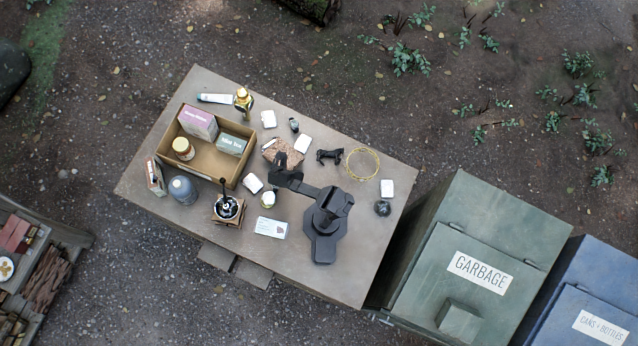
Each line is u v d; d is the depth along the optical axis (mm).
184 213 1831
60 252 2411
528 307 1933
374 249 1941
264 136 1982
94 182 2688
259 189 1902
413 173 2067
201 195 1864
